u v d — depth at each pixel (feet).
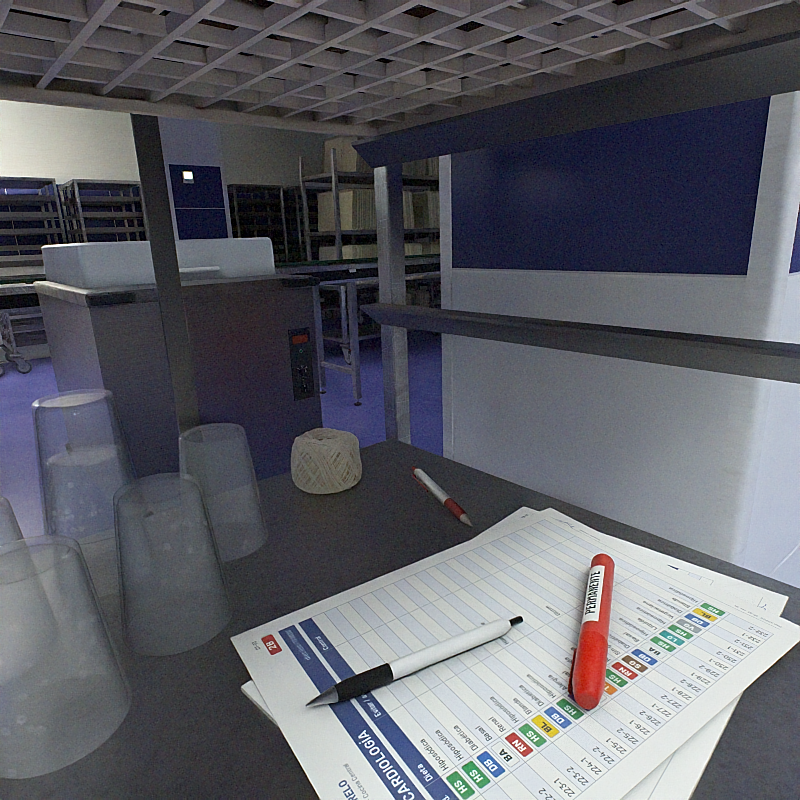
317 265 11.031
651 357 1.452
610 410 1.995
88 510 7.697
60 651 1.191
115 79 1.313
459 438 2.636
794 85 1.128
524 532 1.570
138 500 6.022
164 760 0.931
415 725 0.967
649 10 1.028
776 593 1.281
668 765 0.880
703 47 1.180
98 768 0.920
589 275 1.951
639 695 1.009
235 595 1.360
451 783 0.861
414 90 1.507
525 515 1.675
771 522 1.947
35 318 18.191
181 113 1.556
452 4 0.979
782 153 1.451
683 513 1.864
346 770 0.890
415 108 1.781
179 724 0.999
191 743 0.960
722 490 1.742
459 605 1.275
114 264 6.017
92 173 18.716
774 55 1.094
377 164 2.108
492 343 2.358
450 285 2.467
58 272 6.843
